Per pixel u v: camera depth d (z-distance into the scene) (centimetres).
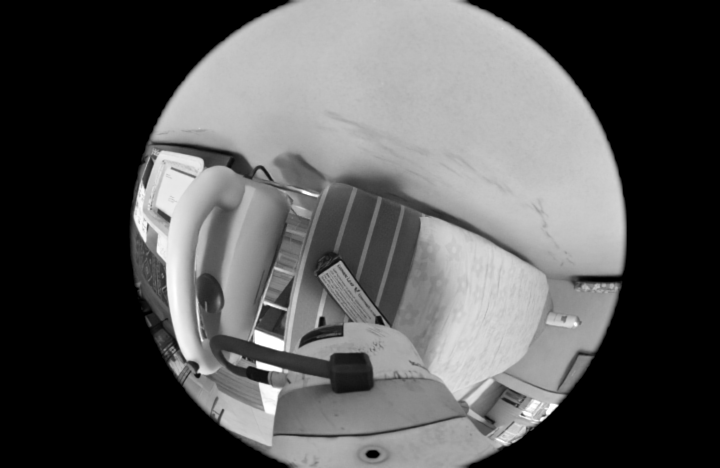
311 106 15.3
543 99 5.3
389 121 16.2
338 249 21.6
